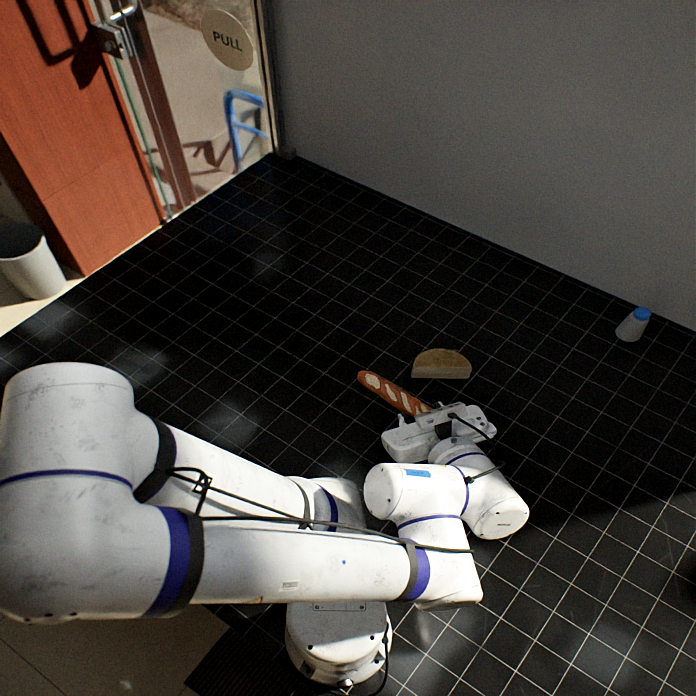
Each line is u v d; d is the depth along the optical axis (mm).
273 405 1596
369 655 1082
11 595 591
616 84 1352
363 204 2017
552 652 1274
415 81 1644
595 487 1472
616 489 1470
